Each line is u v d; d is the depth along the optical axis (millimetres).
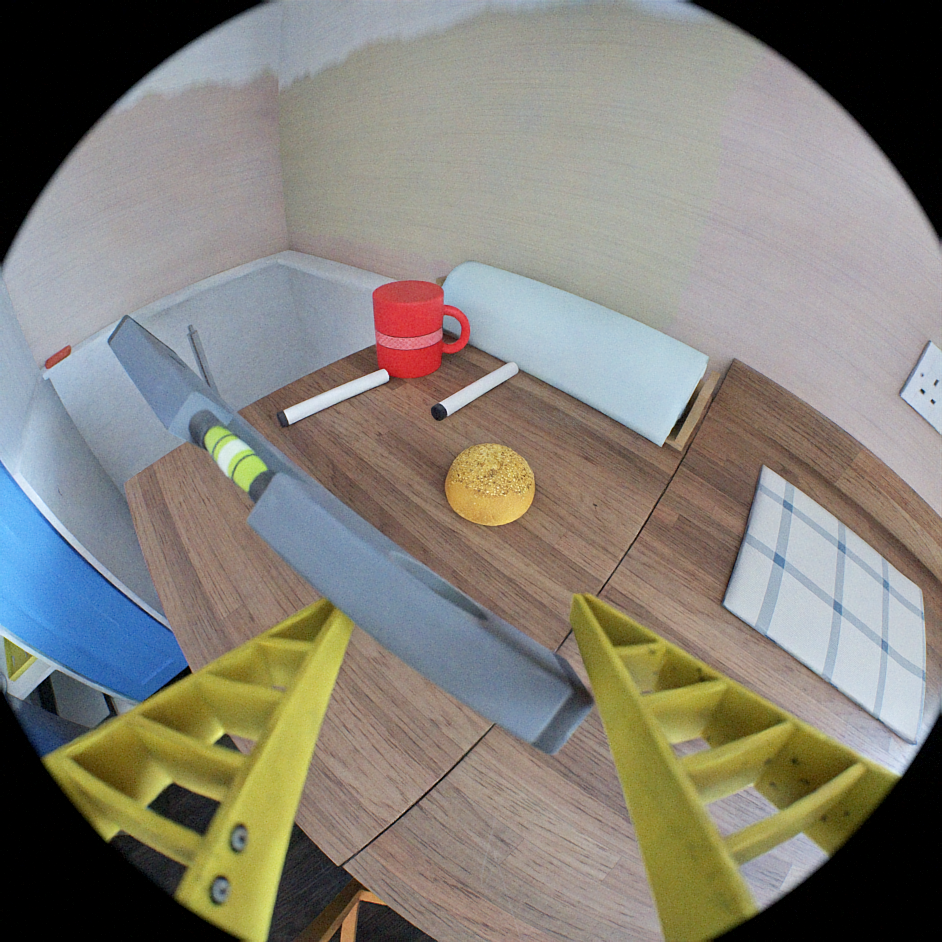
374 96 498
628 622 78
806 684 199
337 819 144
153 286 737
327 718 186
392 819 149
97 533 574
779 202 265
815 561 276
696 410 344
